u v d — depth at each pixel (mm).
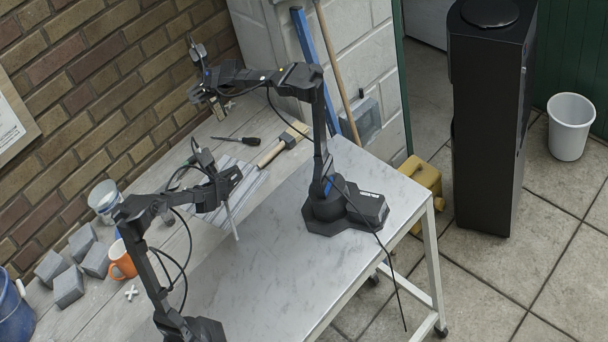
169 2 1360
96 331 1113
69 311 1135
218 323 1157
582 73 2756
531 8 1841
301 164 1561
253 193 1469
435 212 2504
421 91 3158
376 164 1557
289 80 1070
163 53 1420
